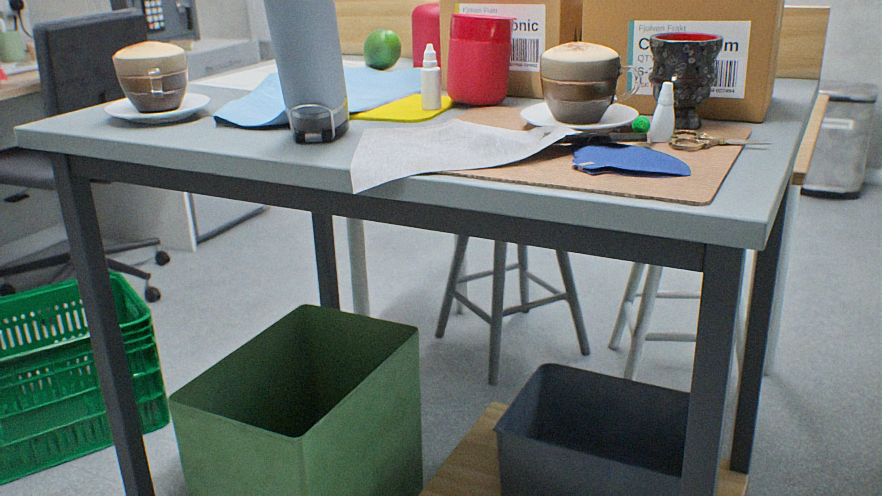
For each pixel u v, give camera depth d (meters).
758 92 1.013
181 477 1.825
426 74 1.111
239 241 3.160
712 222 0.733
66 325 2.128
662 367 2.199
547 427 1.658
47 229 3.156
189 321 2.538
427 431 1.959
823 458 1.819
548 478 1.394
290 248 3.077
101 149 1.069
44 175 2.368
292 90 0.968
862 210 3.269
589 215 0.785
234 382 1.515
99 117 1.175
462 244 2.246
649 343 2.323
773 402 2.029
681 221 0.746
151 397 1.960
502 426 1.450
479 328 2.438
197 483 1.402
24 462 1.844
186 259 3.007
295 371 1.689
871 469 1.778
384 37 1.368
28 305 2.058
